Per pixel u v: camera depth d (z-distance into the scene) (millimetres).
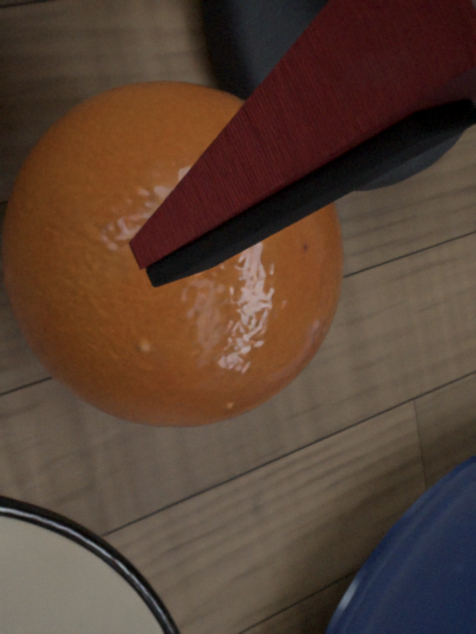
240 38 321
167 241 107
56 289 257
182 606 344
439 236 394
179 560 342
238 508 353
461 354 405
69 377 268
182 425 278
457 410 406
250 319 256
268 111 95
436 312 396
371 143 93
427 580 398
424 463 399
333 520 376
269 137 96
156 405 266
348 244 371
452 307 401
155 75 324
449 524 394
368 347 379
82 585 158
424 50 84
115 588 161
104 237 250
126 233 249
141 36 321
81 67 311
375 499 387
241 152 98
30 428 311
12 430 307
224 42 323
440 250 395
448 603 405
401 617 392
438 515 383
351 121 90
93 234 251
